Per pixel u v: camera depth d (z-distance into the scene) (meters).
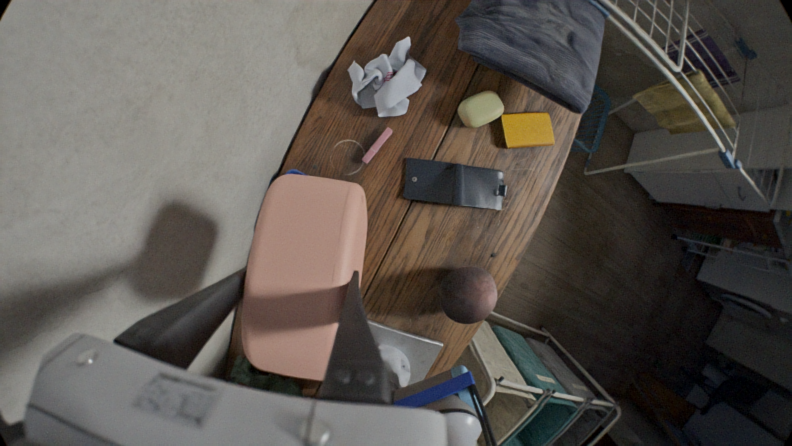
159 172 0.174
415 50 0.391
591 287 1.354
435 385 0.305
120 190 0.135
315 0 0.246
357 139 0.419
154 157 0.161
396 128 0.415
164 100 0.144
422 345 0.465
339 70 0.398
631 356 1.459
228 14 0.152
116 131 0.112
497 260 0.448
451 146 0.418
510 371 0.743
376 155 0.423
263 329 0.107
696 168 0.695
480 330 1.022
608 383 1.501
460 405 0.263
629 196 1.255
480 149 0.418
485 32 0.305
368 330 0.080
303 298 0.112
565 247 1.315
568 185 1.258
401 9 0.376
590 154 1.208
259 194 0.408
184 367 0.064
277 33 0.229
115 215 0.137
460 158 0.421
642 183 1.148
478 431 0.243
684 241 1.293
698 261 1.319
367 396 0.051
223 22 0.153
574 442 0.696
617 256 1.320
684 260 1.316
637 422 1.162
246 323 0.107
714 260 1.192
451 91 0.402
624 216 1.277
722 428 1.046
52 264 0.085
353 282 0.120
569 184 1.257
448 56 0.391
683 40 0.288
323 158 0.424
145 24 0.091
